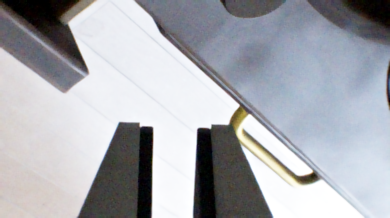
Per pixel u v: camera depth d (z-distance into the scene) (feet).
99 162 6.305
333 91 1.973
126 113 6.089
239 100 1.993
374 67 1.966
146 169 0.511
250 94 1.894
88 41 5.592
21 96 5.698
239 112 2.416
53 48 1.737
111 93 5.929
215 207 0.489
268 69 1.864
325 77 1.936
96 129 6.093
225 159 0.516
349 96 2.001
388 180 2.252
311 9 1.795
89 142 6.150
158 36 5.749
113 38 5.641
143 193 0.495
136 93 6.002
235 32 1.769
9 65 5.512
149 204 0.489
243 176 0.505
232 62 1.818
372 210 2.313
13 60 5.497
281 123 1.984
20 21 1.673
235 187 0.497
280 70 1.877
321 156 2.104
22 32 1.686
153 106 6.129
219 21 1.737
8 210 6.316
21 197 6.275
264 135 6.690
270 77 1.881
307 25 1.820
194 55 1.776
